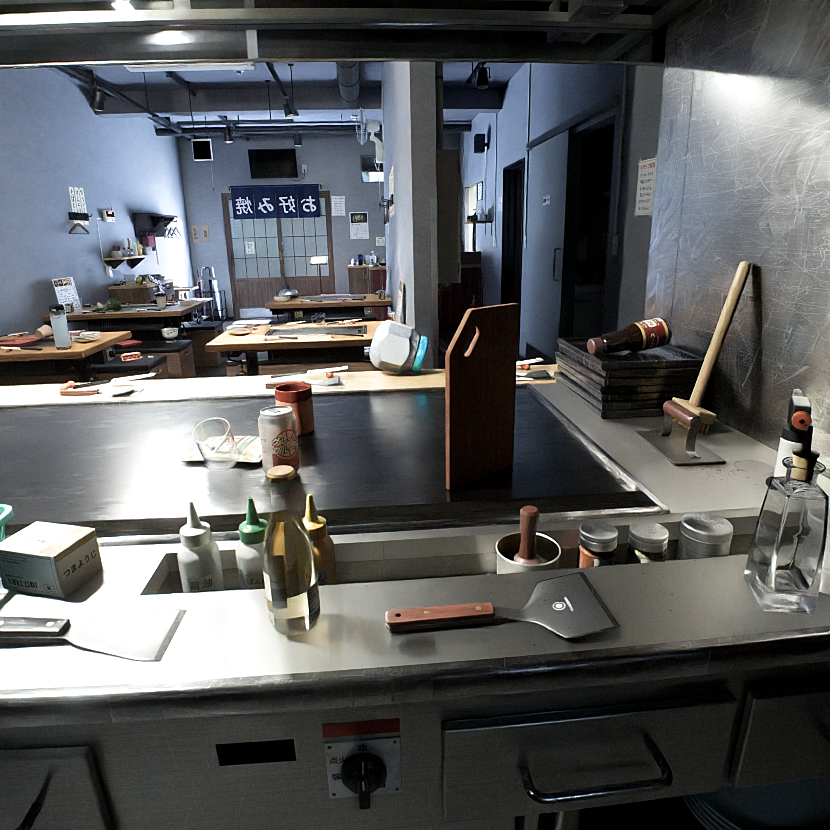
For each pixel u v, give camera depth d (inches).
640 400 51.35
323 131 309.48
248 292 369.61
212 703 21.15
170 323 201.80
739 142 45.47
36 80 188.38
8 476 41.30
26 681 21.37
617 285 140.15
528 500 36.62
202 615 25.31
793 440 35.10
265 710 21.45
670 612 24.85
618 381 50.13
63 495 38.03
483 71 169.76
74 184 213.67
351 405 57.50
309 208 353.66
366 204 358.68
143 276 263.82
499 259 263.50
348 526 32.44
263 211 351.61
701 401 47.51
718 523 30.12
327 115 291.10
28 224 182.78
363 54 54.85
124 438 49.07
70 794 21.84
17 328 175.35
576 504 37.02
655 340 54.04
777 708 23.77
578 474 39.93
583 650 22.70
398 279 165.69
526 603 25.77
